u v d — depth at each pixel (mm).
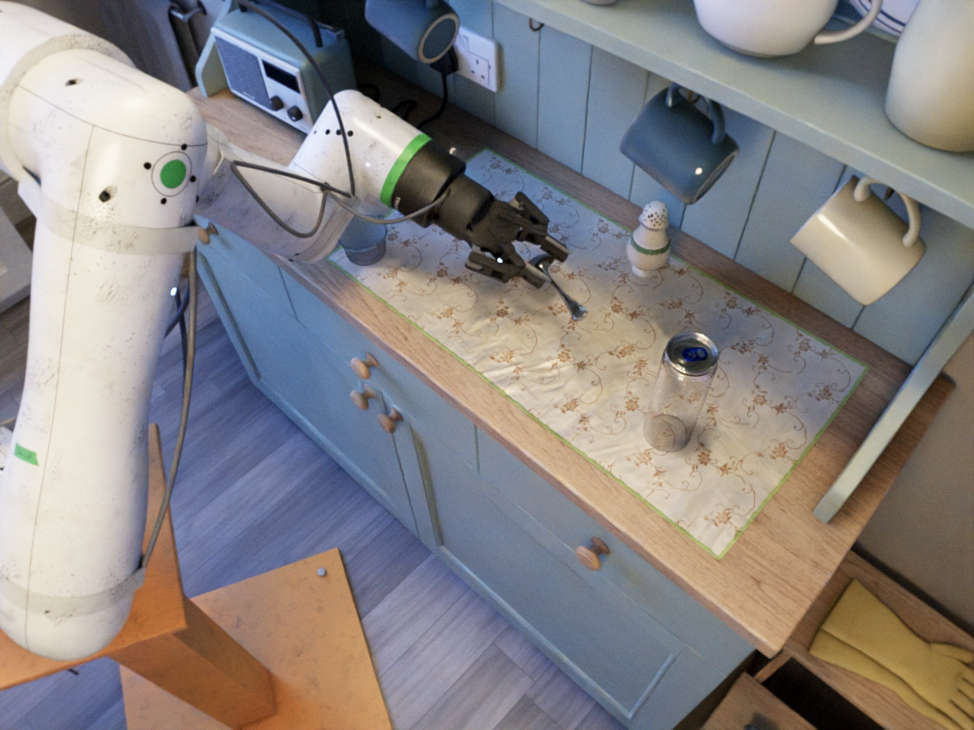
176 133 466
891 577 1275
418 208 913
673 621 907
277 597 1656
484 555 1372
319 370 1388
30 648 606
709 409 897
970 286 800
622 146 752
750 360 938
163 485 917
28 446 538
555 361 946
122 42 2185
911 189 554
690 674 980
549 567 1144
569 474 852
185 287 2246
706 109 914
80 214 464
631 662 1153
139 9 1932
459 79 1224
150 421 1960
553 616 1302
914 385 729
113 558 594
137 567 645
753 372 927
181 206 500
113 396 535
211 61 1283
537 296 1011
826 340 955
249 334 1629
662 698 1132
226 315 1645
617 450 867
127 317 508
